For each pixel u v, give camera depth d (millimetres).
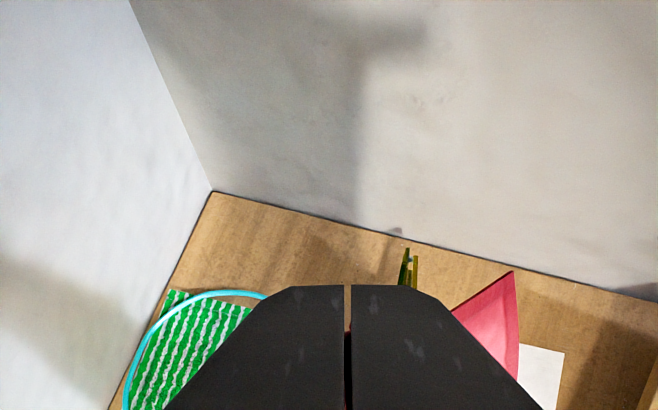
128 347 501
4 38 293
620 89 292
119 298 464
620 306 444
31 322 375
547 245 434
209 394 87
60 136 350
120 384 499
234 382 89
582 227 400
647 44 266
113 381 494
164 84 435
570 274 457
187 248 536
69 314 410
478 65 312
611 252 412
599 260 426
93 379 464
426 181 421
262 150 466
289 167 473
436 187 422
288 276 506
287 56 361
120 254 447
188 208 527
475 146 369
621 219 378
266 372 90
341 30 327
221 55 383
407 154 402
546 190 380
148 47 404
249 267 516
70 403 444
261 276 511
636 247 397
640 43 267
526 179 378
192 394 87
